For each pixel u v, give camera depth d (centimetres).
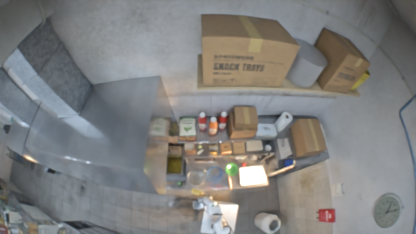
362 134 74.4
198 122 131.6
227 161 200.6
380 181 42.8
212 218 162.7
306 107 129.8
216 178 188.9
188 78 98.6
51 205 203.6
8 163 206.5
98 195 242.0
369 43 45.7
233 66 55.7
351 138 89.0
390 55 31.5
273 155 179.5
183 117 137.8
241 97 118.0
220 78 62.1
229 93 113.2
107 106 83.4
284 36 46.2
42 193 214.9
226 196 247.1
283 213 204.7
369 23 33.2
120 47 71.3
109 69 85.4
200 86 66.7
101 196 241.6
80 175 77.8
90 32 57.5
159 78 93.2
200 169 196.3
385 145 45.1
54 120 80.1
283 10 51.3
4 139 204.1
